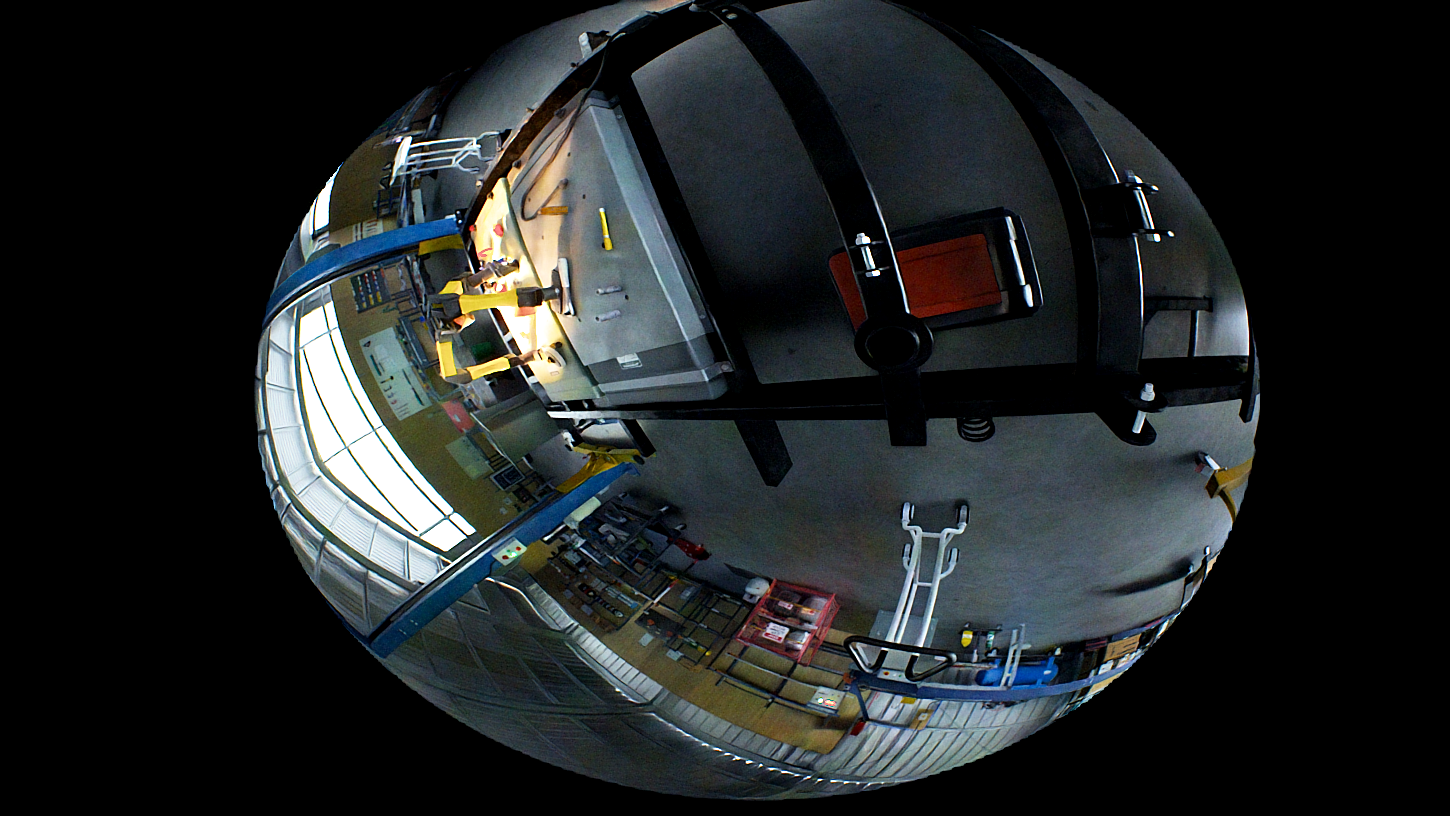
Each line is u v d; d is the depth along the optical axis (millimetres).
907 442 583
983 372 615
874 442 1375
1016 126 426
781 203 953
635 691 2935
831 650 3104
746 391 924
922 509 1466
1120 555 904
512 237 923
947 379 638
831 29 352
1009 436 1031
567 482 2548
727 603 4654
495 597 4382
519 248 938
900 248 491
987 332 887
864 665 654
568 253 814
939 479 1311
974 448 1139
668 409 991
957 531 1199
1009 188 587
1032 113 184
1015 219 394
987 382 566
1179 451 576
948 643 2501
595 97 467
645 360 932
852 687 1808
